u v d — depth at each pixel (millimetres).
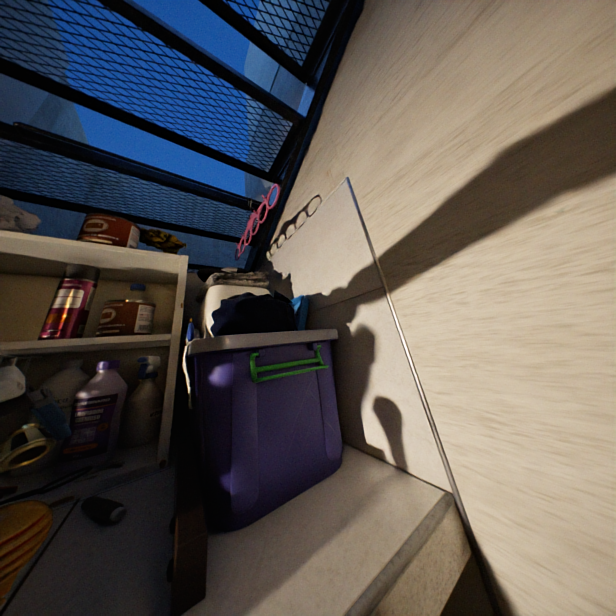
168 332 651
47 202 577
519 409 199
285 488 257
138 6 368
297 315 550
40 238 408
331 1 460
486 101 246
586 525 162
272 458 260
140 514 262
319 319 494
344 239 443
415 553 183
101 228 485
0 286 501
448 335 257
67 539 236
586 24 186
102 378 431
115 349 551
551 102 200
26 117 686
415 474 275
